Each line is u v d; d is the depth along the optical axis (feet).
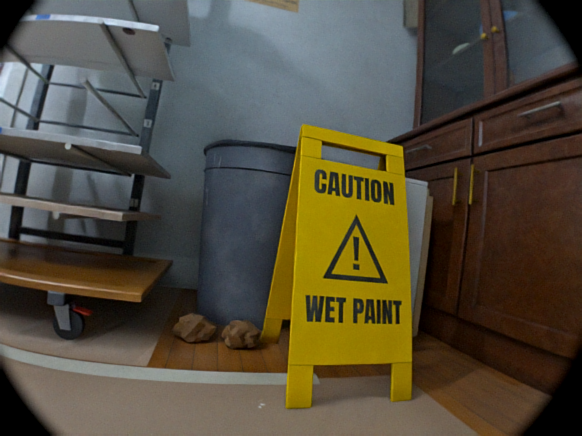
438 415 1.668
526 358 2.124
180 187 4.191
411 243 2.965
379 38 5.090
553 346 1.851
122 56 2.646
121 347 2.060
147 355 2.022
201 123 4.286
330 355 1.788
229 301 2.868
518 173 2.443
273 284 2.492
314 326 1.812
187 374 1.862
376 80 5.040
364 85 4.976
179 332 2.366
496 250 2.561
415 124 4.623
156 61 2.760
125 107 4.021
